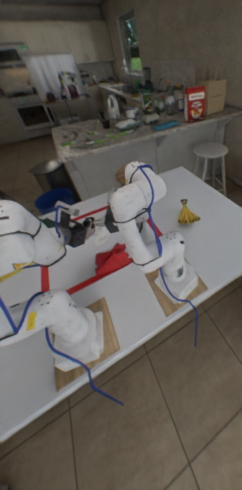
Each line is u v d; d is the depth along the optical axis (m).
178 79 2.840
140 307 0.724
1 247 0.370
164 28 2.712
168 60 2.889
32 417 0.529
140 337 0.647
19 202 2.539
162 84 3.274
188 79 2.646
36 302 0.472
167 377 1.083
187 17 2.274
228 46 1.941
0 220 0.394
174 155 2.194
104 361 0.603
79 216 1.162
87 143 1.542
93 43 4.478
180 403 1.000
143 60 3.561
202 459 0.860
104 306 0.724
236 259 0.858
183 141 2.159
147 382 1.072
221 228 1.010
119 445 0.906
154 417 0.968
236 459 0.854
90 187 1.871
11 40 3.816
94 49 4.542
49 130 4.620
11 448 0.920
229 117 1.974
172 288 0.686
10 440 0.940
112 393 1.047
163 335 1.244
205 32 2.126
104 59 4.730
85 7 4.334
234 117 2.193
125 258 0.870
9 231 0.389
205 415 0.962
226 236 0.965
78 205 1.250
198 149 1.936
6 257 0.369
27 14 3.959
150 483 0.821
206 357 1.141
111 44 4.652
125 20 3.886
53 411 1.008
